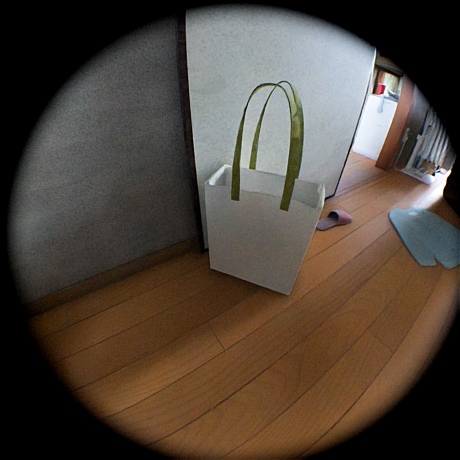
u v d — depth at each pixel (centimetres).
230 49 44.7
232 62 47.0
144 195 59.8
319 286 72.3
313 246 88.0
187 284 71.3
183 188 66.1
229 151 62.3
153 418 41.6
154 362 51.6
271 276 65.8
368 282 73.9
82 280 62.7
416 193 133.1
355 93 79.4
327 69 64.0
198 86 46.3
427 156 166.9
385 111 155.0
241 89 52.7
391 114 152.0
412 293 69.8
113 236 61.2
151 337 56.8
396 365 50.9
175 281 72.1
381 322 61.5
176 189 64.9
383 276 76.1
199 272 75.5
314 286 72.3
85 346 52.8
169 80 45.9
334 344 56.6
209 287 70.7
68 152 42.2
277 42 49.4
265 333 59.1
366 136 177.8
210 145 57.5
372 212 110.5
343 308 65.7
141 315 61.7
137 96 44.2
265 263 63.1
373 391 46.3
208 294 68.6
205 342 56.6
